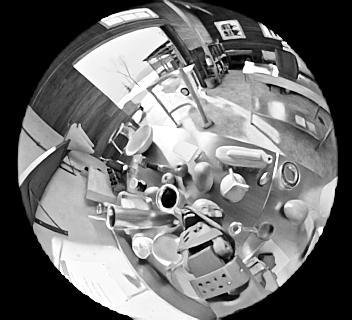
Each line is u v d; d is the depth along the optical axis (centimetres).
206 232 8.5
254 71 45.8
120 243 27.0
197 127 170.0
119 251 24.5
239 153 23.6
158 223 22.6
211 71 200.6
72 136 45.6
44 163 10.2
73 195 30.2
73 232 14.3
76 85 45.7
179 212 17.6
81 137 56.3
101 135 106.2
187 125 187.0
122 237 31.3
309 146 40.9
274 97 99.8
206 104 189.9
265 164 18.9
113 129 117.2
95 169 57.2
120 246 25.4
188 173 36.4
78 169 50.5
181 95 281.1
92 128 92.3
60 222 11.4
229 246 5.9
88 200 38.7
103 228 30.7
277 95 95.6
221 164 28.9
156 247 24.6
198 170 27.2
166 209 24.1
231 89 173.5
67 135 40.3
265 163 18.9
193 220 13.0
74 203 26.9
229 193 19.5
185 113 212.1
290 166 15.3
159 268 21.8
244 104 135.9
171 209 23.1
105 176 61.8
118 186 49.9
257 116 112.7
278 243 9.1
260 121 106.9
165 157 46.8
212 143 36.7
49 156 13.7
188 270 5.3
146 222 19.1
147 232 32.7
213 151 34.9
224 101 166.0
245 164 22.4
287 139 71.9
